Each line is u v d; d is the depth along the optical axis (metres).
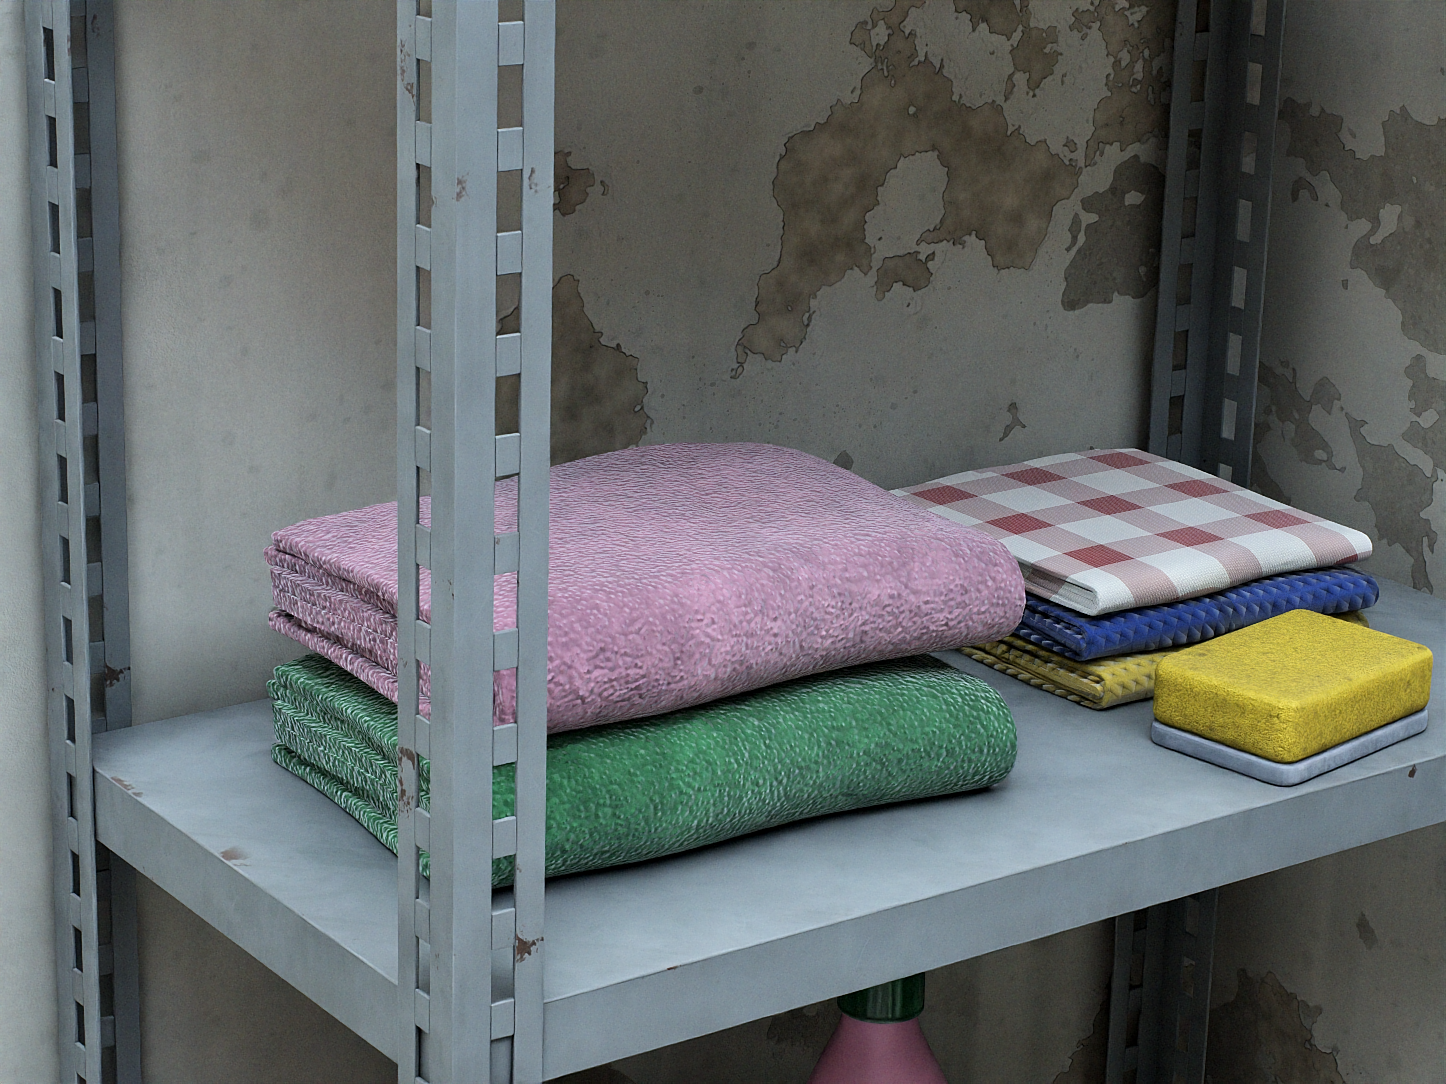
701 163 1.509
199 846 1.296
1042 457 1.594
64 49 1.275
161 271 1.373
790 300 1.557
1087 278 1.656
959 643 1.338
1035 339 1.647
